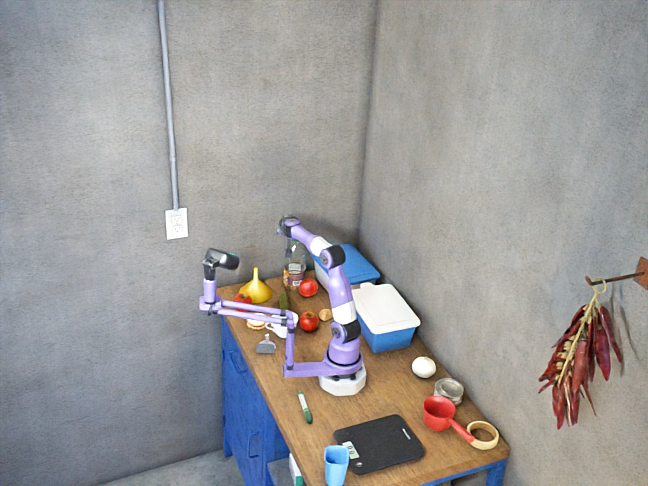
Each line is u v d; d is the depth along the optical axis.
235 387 2.819
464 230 2.224
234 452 3.021
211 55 2.353
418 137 2.384
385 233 2.717
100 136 2.346
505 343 2.128
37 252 2.461
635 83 1.557
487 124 2.034
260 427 2.568
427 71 2.272
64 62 2.200
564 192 1.797
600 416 1.821
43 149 2.300
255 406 2.589
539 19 1.787
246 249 2.775
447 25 2.138
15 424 2.769
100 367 2.787
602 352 1.622
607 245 1.698
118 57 2.249
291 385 2.359
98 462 3.015
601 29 1.619
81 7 2.146
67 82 2.230
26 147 2.279
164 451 3.128
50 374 2.718
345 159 2.746
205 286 2.119
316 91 2.559
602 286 1.734
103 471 3.049
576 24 1.682
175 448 3.144
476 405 2.334
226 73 2.401
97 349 2.741
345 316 2.232
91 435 2.932
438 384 2.351
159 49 2.283
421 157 2.387
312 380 2.384
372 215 2.794
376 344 2.485
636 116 1.567
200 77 2.374
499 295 2.114
